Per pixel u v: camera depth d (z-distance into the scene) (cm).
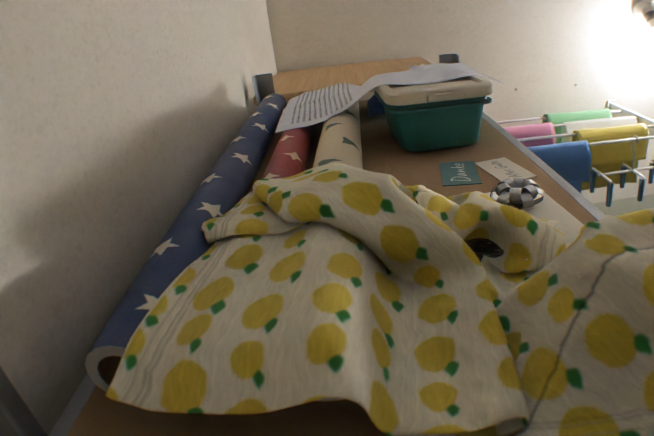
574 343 19.5
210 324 23.1
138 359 20.9
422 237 29.9
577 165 103.5
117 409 22.2
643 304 18.8
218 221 34.4
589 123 120.8
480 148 58.0
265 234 32.8
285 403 18.6
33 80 27.1
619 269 19.8
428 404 20.1
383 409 19.3
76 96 32.4
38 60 27.7
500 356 21.5
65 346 26.6
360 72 111.2
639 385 18.1
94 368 21.7
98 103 35.8
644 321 18.7
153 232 43.7
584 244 22.3
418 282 30.9
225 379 20.2
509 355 21.6
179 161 53.0
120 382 19.6
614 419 17.6
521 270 30.5
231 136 77.1
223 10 78.9
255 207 37.0
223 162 48.9
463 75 60.9
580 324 19.8
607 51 130.4
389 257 30.1
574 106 136.8
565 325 20.2
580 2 125.0
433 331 25.9
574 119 128.1
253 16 105.3
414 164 55.1
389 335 24.8
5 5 24.2
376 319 24.3
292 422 21.3
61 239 28.6
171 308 25.1
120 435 20.4
